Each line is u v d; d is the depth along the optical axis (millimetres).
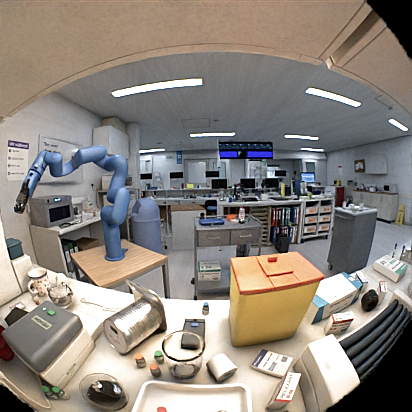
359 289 258
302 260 327
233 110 2828
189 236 3085
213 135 4709
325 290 328
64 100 1824
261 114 2898
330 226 2583
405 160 1532
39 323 190
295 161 9511
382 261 314
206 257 2732
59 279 494
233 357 251
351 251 1213
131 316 317
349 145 4114
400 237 1252
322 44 108
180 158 7223
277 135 4326
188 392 160
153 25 130
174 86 1995
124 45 160
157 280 2051
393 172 2154
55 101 1656
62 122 1867
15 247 420
